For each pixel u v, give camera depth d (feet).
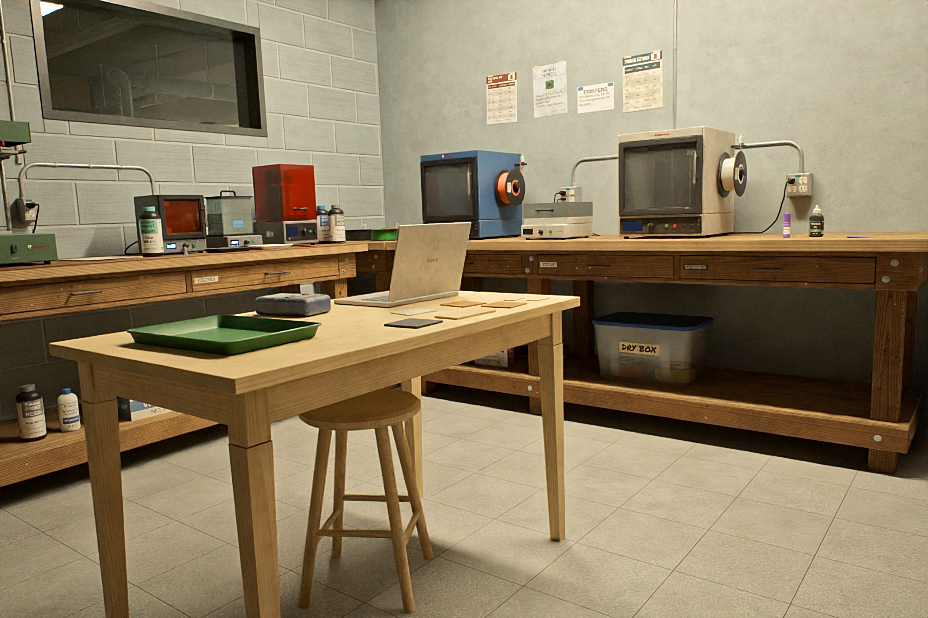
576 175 12.783
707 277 9.424
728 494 8.063
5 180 9.153
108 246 10.909
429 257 6.691
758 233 10.847
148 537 7.458
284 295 6.288
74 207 10.472
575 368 11.910
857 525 7.180
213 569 6.719
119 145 10.954
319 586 6.341
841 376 10.546
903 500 7.742
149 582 6.515
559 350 6.807
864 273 8.289
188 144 11.899
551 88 12.854
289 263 11.379
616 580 6.272
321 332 5.167
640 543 6.951
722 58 10.982
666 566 6.487
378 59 15.319
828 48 10.085
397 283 6.435
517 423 11.067
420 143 14.911
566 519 7.551
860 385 10.178
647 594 6.027
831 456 9.161
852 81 9.958
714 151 9.867
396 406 5.998
